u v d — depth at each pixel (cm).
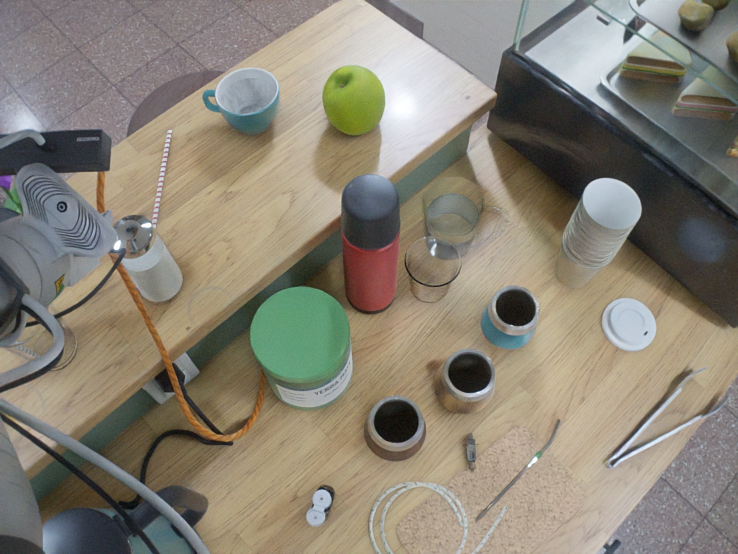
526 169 109.7
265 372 82.5
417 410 81.8
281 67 101.0
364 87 86.6
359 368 93.9
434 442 88.8
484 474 86.3
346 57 101.8
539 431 89.2
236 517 84.3
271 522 84.0
